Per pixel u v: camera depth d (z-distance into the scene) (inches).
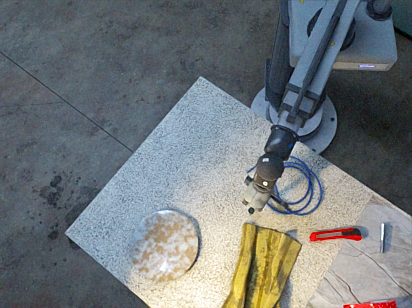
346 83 89.42
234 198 50.35
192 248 47.64
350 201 50.34
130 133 84.47
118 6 96.80
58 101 87.13
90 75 89.61
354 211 49.87
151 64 90.82
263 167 39.05
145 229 48.51
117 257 47.57
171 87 88.66
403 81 89.74
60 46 92.40
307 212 49.60
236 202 50.16
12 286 73.04
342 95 88.28
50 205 78.64
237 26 94.92
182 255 47.48
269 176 39.12
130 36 93.60
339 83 89.40
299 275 47.00
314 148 81.64
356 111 86.85
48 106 86.66
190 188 50.78
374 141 84.28
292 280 46.78
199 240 48.39
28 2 97.01
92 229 48.77
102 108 86.59
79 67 90.36
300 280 46.79
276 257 47.30
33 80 89.01
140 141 83.82
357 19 52.33
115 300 72.31
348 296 46.14
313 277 46.93
